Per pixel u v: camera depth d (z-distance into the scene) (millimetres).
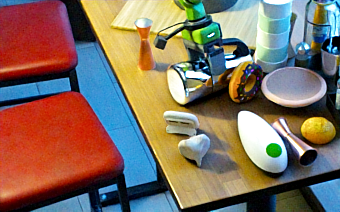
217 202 2049
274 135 2102
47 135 2693
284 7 2267
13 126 2732
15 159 2618
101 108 4057
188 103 2289
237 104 2301
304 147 2100
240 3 2637
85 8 2671
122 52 2493
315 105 2285
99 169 2589
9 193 2526
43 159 2613
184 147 2120
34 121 2745
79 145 2654
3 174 2579
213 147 2180
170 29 2550
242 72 2255
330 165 2115
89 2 2694
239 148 2173
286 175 2096
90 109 2797
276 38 2314
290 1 2268
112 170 2599
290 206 3544
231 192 2061
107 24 2601
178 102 2300
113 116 4011
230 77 2302
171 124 2212
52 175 2571
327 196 3132
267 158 2069
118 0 2696
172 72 2281
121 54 2486
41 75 3012
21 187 2540
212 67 2256
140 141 3876
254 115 2168
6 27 3141
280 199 3577
